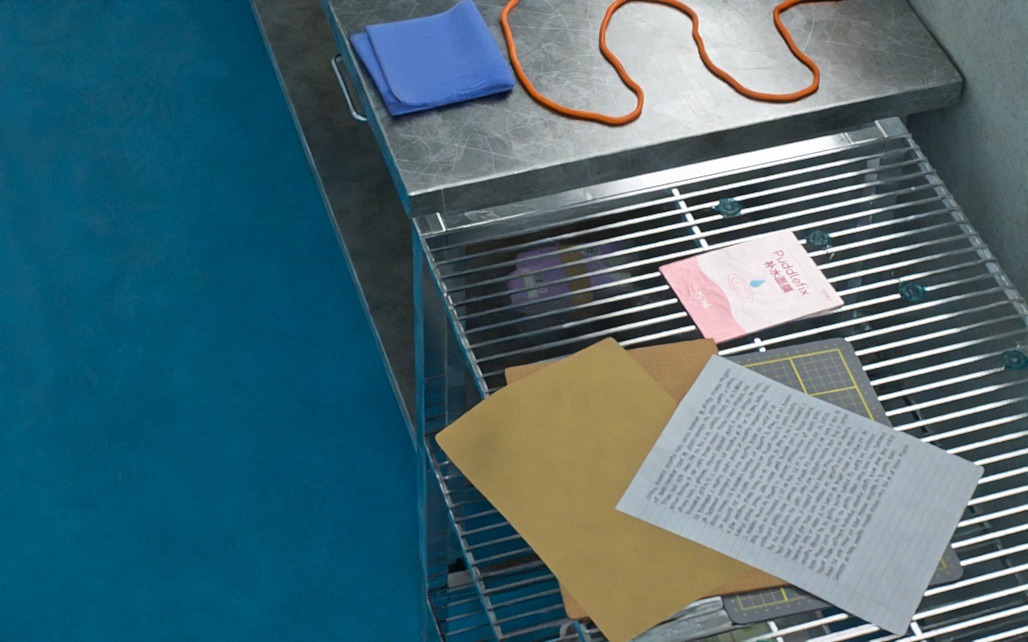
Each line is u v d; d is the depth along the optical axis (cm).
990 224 250.0
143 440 302.3
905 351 280.8
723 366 210.0
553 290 296.5
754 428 204.0
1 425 304.0
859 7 256.6
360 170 318.2
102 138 349.7
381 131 239.1
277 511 293.3
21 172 343.4
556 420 204.9
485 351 291.5
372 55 247.1
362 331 318.6
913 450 203.0
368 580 284.9
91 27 371.1
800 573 191.6
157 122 352.8
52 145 348.3
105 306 321.6
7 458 299.5
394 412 306.9
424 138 237.9
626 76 245.3
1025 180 239.6
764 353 212.0
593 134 238.8
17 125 351.8
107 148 347.9
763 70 247.5
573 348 292.1
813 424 205.1
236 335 317.6
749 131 241.4
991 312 254.2
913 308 217.4
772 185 316.1
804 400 207.4
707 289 218.4
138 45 367.6
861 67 248.2
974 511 238.9
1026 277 243.8
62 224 334.6
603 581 191.0
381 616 280.7
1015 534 259.5
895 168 240.8
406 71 244.6
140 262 328.6
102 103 356.2
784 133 243.4
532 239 307.8
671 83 245.5
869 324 257.3
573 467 200.7
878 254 223.1
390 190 315.1
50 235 332.7
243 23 372.5
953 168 256.6
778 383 208.9
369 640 277.9
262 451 301.1
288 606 281.6
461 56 246.5
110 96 357.6
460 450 204.3
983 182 249.7
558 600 283.0
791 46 250.0
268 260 329.4
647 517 196.2
